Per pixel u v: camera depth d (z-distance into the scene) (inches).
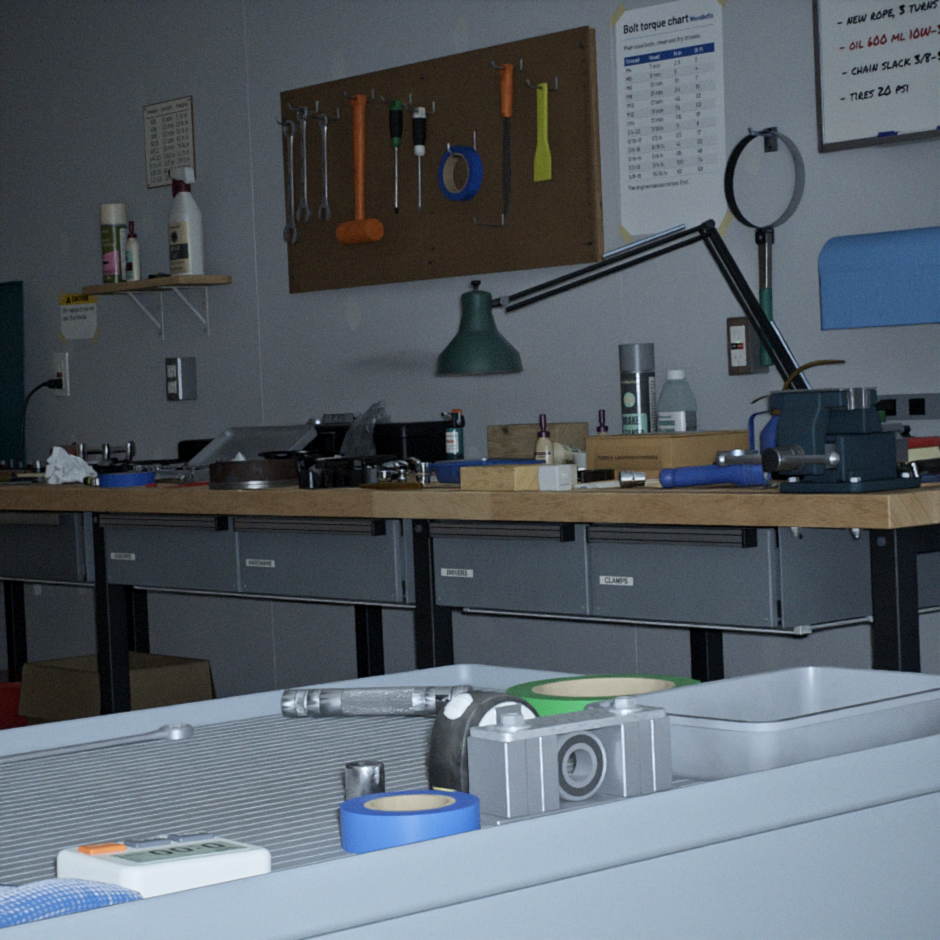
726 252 155.28
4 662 252.75
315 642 208.79
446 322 192.18
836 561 129.80
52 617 244.36
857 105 157.07
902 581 120.80
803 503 122.82
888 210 156.11
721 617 129.48
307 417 207.75
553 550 139.84
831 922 43.98
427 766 48.12
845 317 152.47
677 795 41.03
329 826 41.80
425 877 37.25
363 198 194.95
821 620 128.97
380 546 152.76
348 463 165.13
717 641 167.50
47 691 210.69
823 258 153.69
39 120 240.52
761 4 163.70
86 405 236.63
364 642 197.75
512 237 183.83
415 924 37.31
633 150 174.28
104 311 232.93
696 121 169.15
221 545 166.97
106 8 229.41
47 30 238.27
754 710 49.91
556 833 39.12
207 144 217.32
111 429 233.21
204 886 34.54
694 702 48.71
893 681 49.59
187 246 213.55
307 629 209.61
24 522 186.49
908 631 121.13
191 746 52.27
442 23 190.36
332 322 204.11
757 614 127.39
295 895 35.56
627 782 42.88
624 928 40.39
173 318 223.42
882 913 44.97
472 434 190.47
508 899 38.62
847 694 50.46
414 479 168.17
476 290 154.30
